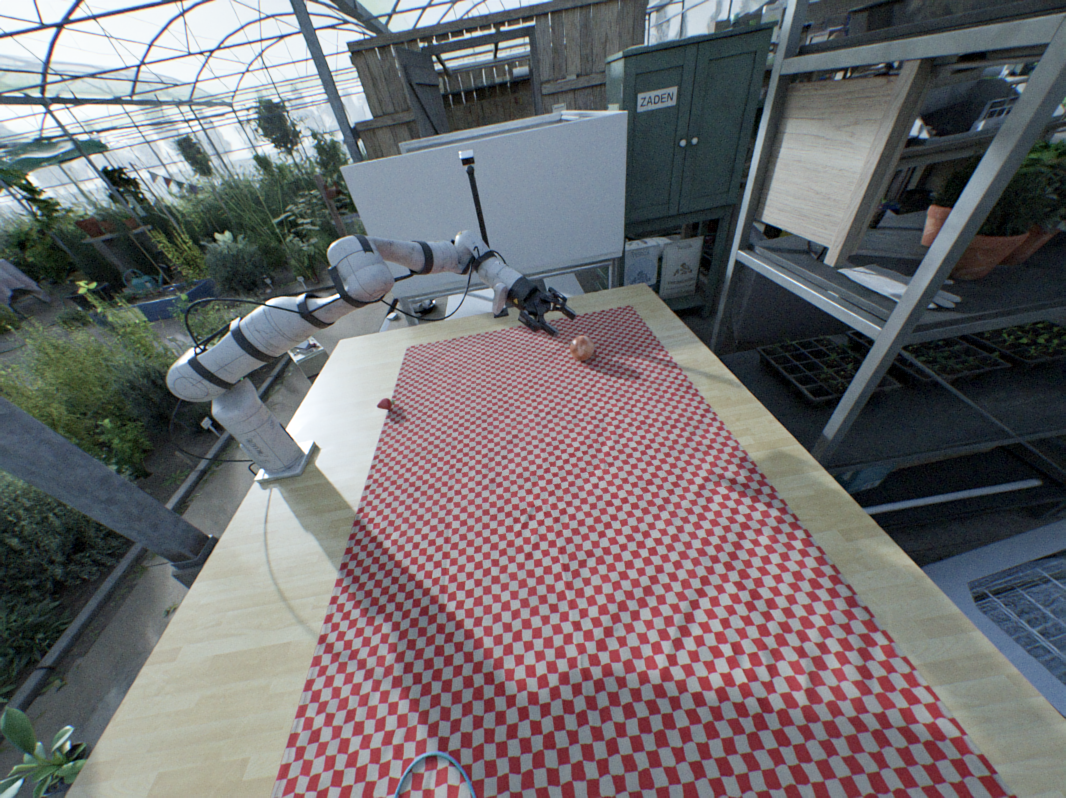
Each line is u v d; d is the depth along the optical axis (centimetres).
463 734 47.9
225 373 70.3
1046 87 43.7
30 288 570.1
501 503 74.8
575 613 57.0
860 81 67.6
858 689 45.5
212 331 334.0
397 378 118.0
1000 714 42.2
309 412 110.8
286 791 46.2
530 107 558.4
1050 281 72.0
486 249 88.7
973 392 106.1
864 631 49.8
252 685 56.1
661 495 70.6
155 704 56.2
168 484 214.9
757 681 47.5
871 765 40.6
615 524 67.5
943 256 57.1
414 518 75.2
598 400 94.8
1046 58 43.3
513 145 151.1
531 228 173.2
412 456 89.3
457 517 73.8
